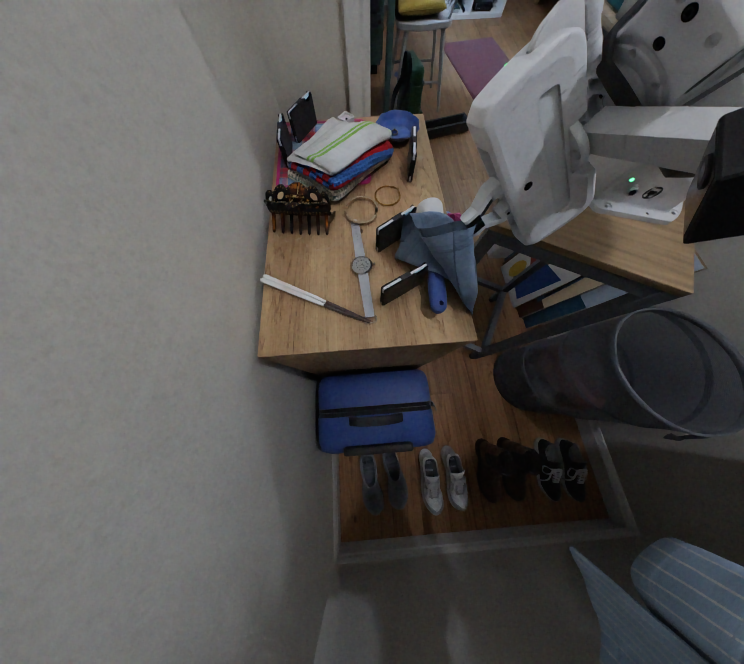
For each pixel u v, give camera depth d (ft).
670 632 0.470
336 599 2.163
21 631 0.356
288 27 1.450
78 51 0.491
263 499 1.128
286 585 1.314
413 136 1.302
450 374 3.606
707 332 1.891
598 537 2.679
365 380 1.949
